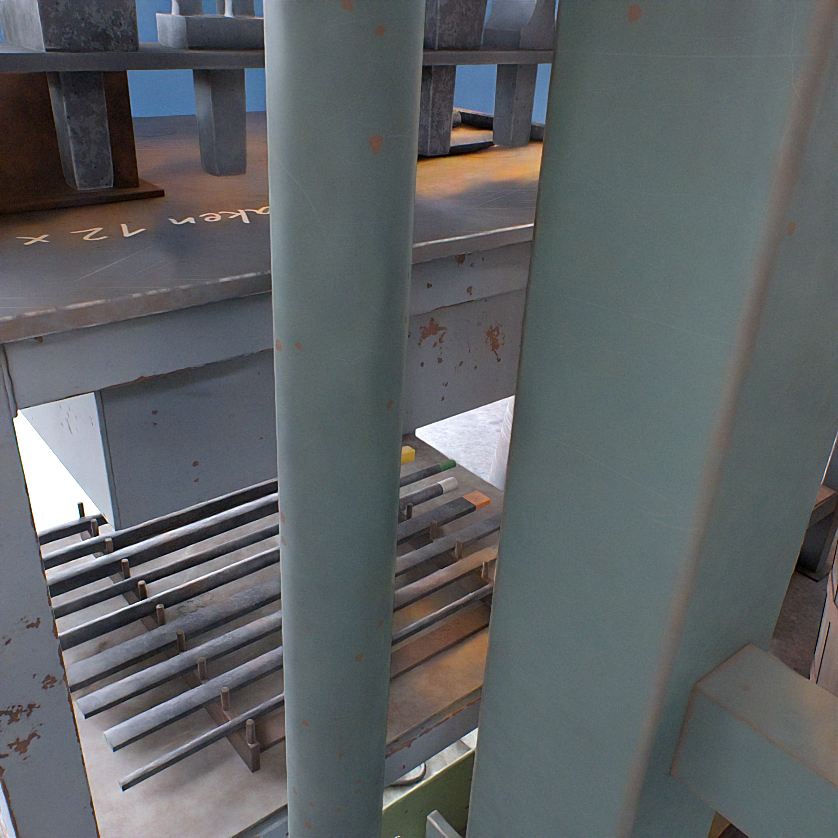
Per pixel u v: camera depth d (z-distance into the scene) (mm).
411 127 281
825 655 1206
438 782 997
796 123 210
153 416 498
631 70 242
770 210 221
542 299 294
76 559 909
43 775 475
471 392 677
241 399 534
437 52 524
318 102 264
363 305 299
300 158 275
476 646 817
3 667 431
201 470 535
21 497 401
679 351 254
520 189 618
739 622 324
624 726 319
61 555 848
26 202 495
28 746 460
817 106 209
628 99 245
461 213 542
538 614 342
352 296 295
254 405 542
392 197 286
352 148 271
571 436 300
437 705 747
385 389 322
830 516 1547
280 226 293
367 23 254
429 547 899
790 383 265
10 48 399
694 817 390
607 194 260
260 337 455
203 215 505
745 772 310
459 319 634
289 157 277
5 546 405
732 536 284
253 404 541
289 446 333
